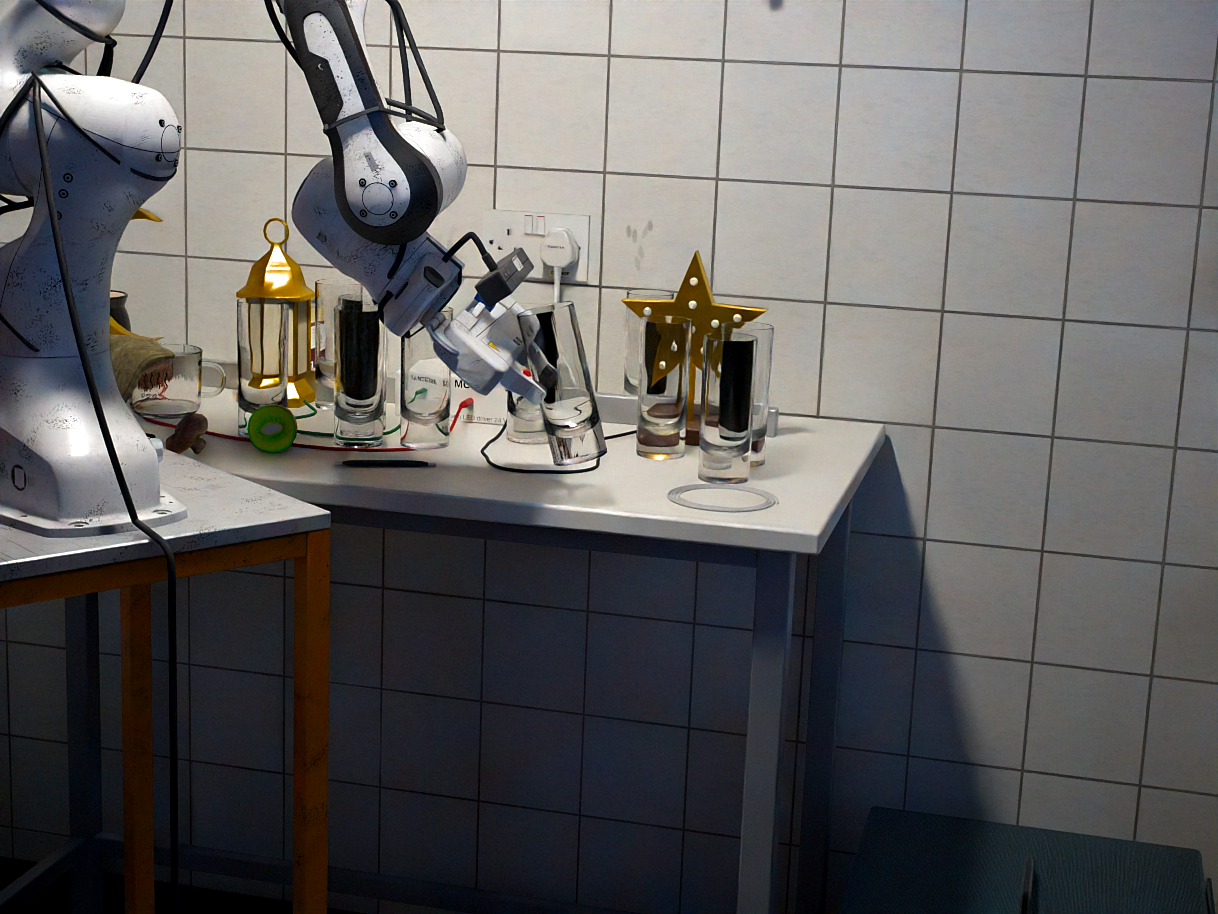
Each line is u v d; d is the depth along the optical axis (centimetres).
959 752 254.2
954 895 226.1
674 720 263.5
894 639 253.3
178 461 194.8
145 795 210.8
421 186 180.1
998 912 222.2
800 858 254.6
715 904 267.4
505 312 200.8
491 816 273.5
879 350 246.2
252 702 279.6
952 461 246.7
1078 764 250.5
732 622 258.5
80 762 279.9
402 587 269.8
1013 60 235.0
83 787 280.7
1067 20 232.5
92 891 284.1
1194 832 248.4
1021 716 251.1
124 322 263.4
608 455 222.2
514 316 201.7
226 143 263.2
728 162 246.3
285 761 280.1
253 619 276.8
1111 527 243.3
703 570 258.1
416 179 179.8
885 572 251.8
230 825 284.6
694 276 228.5
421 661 271.4
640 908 270.4
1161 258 235.2
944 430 246.2
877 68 239.3
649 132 248.1
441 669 270.8
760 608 197.6
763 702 199.5
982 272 241.0
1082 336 239.5
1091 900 226.3
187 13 260.8
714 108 245.4
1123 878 232.7
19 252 168.7
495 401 235.8
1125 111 232.9
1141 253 235.7
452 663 270.2
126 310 265.2
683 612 260.0
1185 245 234.2
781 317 248.6
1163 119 232.0
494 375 186.9
